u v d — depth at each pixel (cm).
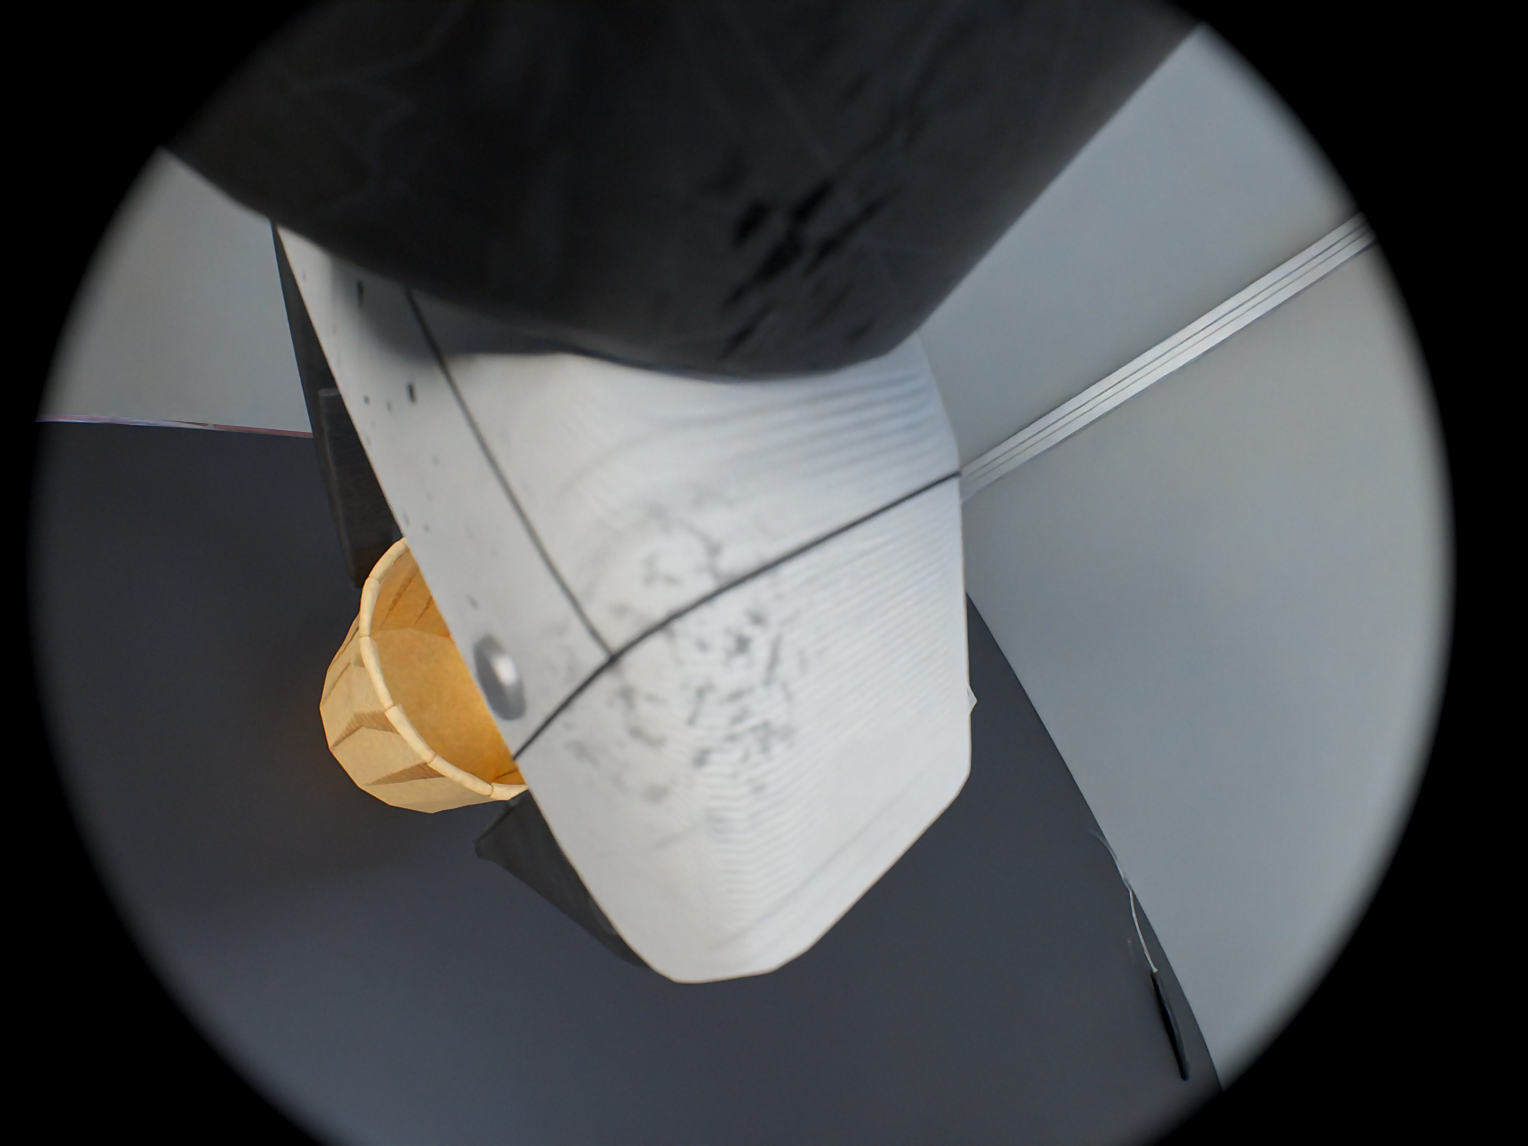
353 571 14.5
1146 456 78.5
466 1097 12.5
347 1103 10.6
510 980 15.0
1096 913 60.6
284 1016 10.8
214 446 15.8
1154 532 78.7
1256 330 71.0
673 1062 17.1
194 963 10.0
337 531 13.3
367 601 12.6
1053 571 85.0
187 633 13.1
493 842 10.2
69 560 11.5
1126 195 30.6
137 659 12.0
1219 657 75.7
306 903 12.4
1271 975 72.3
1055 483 84.2
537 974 15.6
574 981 16.3
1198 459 75.6
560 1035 15.1
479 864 16.1
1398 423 63.3
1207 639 76.3
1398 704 64.8
